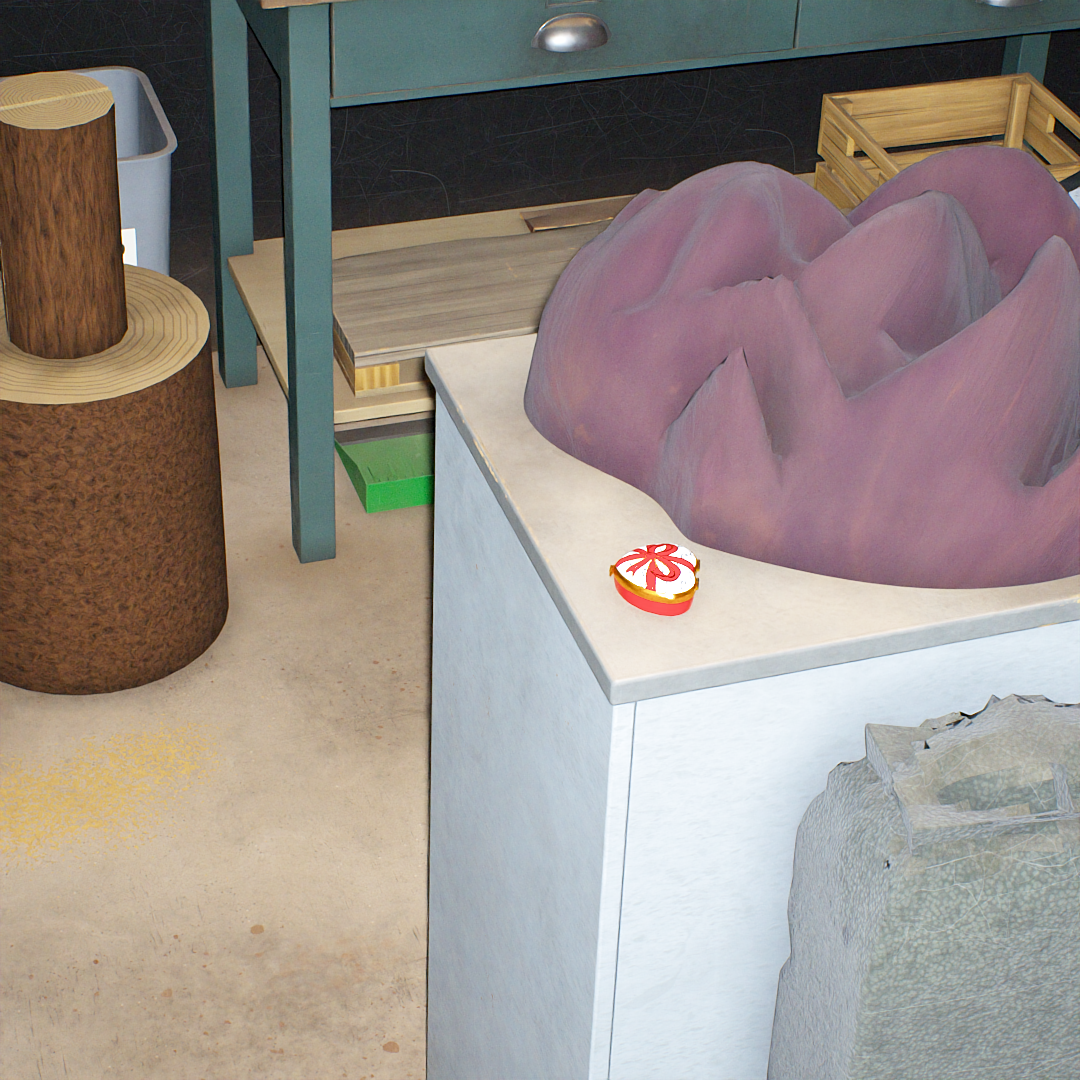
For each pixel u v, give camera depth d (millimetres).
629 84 3803
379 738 3084
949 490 1733
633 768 1701
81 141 2834
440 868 2234
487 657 1963
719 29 3131
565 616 1727
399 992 2731
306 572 3364
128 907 2824
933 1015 1656
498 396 1934
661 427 1810
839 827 1691
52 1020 2677
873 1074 1678
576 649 1728
